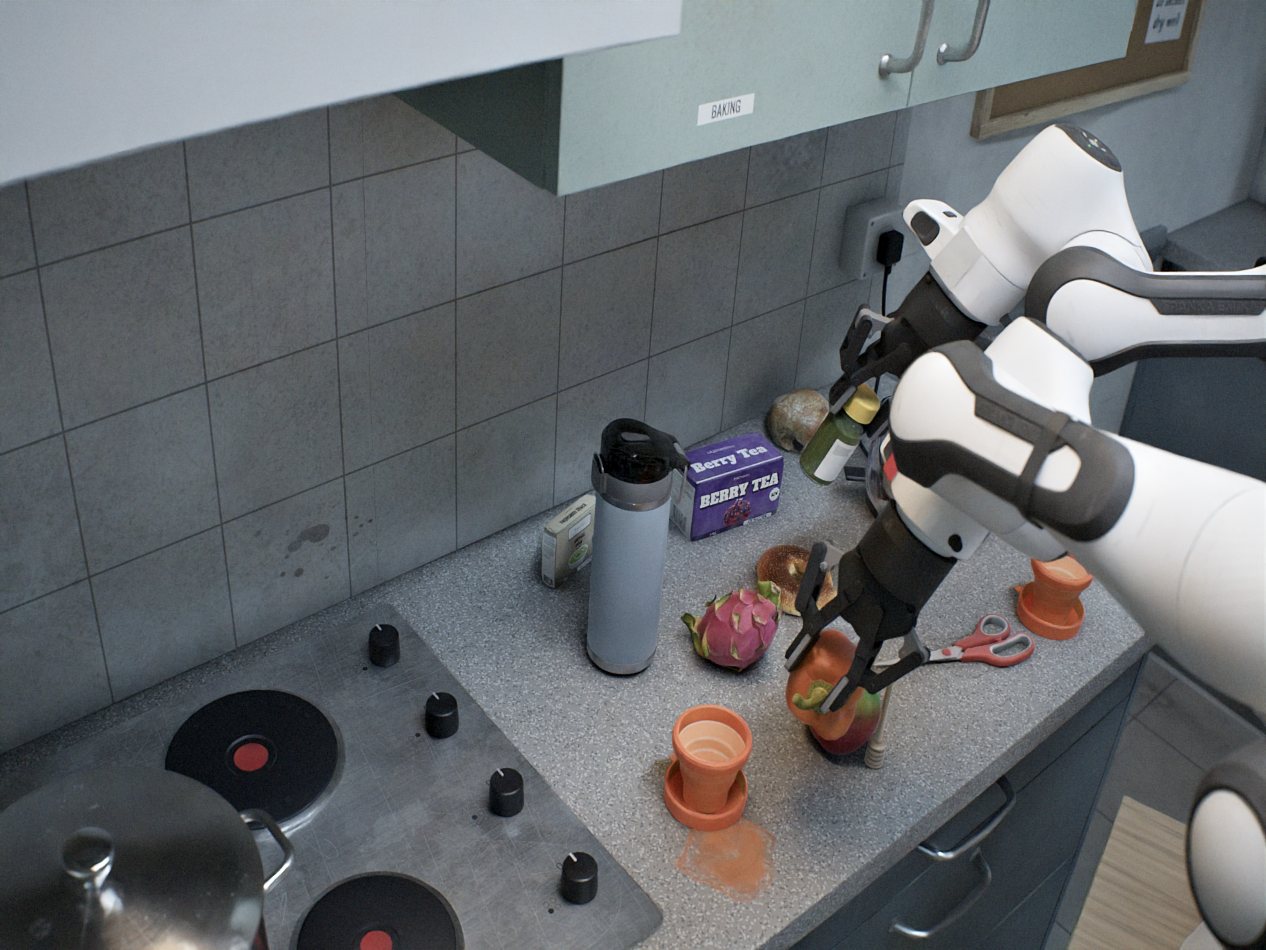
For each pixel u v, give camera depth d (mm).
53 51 571
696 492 1581
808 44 1126
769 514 1672
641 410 1687
